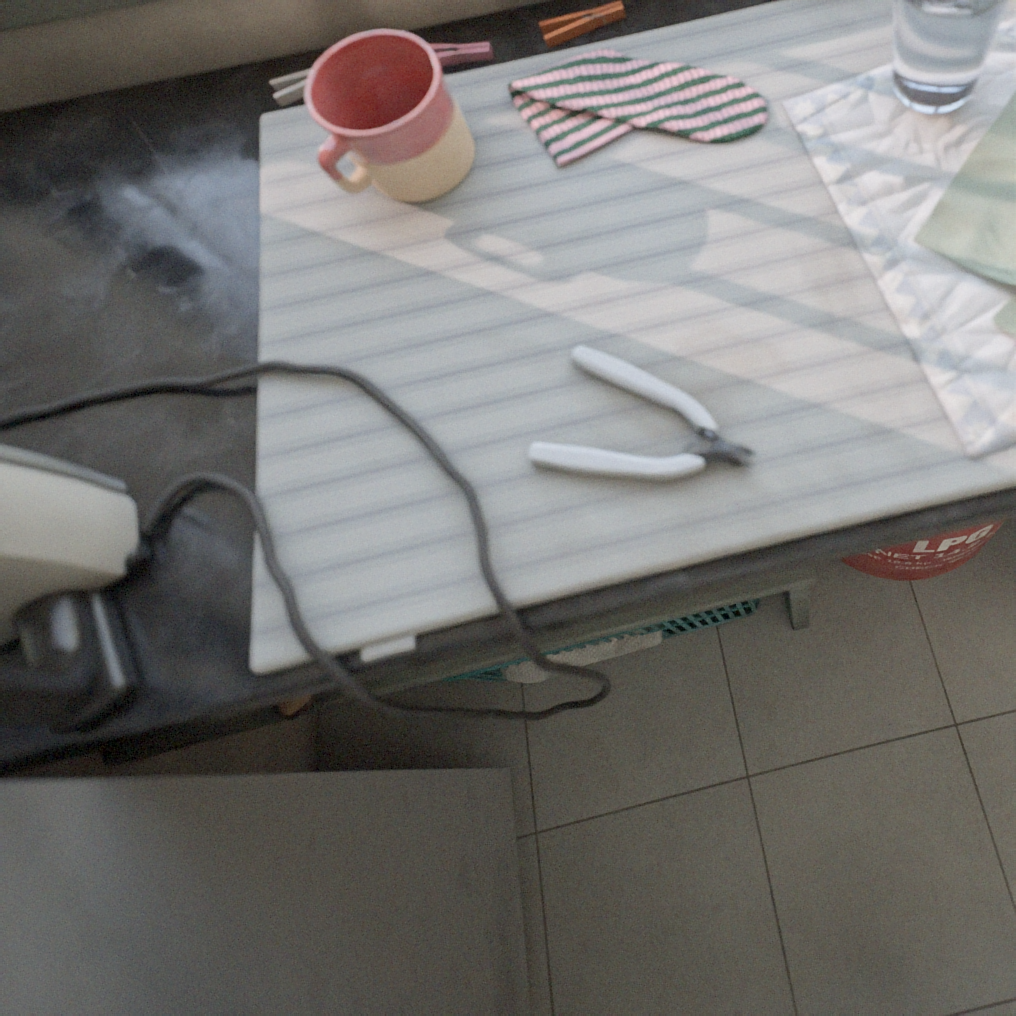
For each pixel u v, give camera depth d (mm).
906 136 630
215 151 689
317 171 659
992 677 1265
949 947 1137
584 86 660
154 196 674
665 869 1196
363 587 521
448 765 1272
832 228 603
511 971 1048
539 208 629
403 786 876
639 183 632
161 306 631
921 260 585
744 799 1223
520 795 1248
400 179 611
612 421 554
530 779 1256
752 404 551
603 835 1219
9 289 647
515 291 601
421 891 867
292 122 681
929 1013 1111
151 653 527
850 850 1189
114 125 708
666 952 1157
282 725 1225
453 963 902
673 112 649
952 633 1294
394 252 622
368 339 593
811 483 526
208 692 514
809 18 687
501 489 540
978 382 544
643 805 1230
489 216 630
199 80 722
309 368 576
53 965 460
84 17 668
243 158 684
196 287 636
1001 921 1145
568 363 574
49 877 468
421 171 609
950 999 1115
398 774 871
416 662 526
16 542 471
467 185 643
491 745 1279
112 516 529
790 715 1264
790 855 1191
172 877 551
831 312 575
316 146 669
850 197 611
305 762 1260
